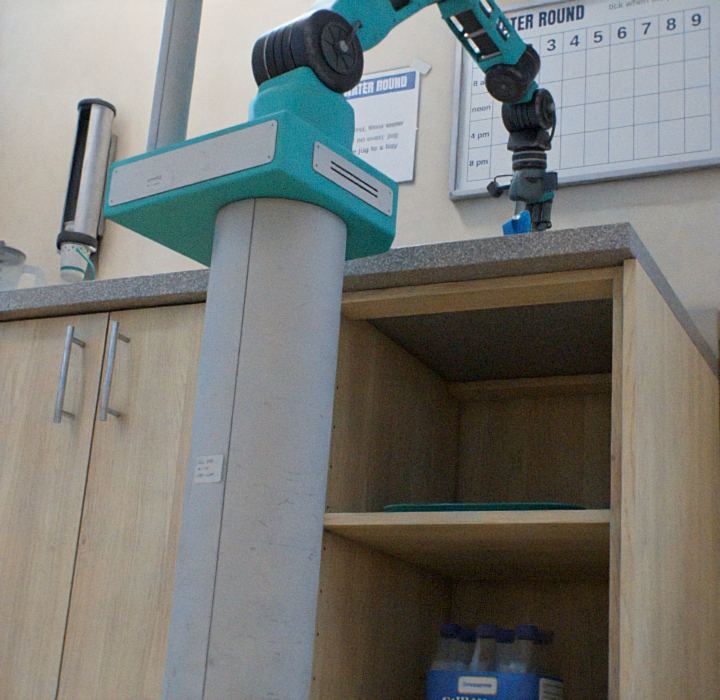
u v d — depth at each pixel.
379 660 2.090
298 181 1.521
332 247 1.590
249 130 1.541
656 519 1.792
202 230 1.689
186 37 1.771
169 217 1.655
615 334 1.791
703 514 2.104
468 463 2.462
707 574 2.100
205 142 1.585
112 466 2.072
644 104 2.553
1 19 3.484
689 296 2.401
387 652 2.120
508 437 2.443
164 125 1.725
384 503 2.149
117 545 2.020
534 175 2.135
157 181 1.619
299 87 1.648
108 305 2.157
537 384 2.373
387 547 2.077
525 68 2.093
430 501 2.332
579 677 2.247
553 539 1.888
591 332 2.113
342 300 2.004
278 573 1.441
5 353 2.248
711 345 2.338
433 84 2.802
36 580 2.068
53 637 2.019
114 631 1.974
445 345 2.236
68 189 3.041
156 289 2.094
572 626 2.279
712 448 2.217
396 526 1.877
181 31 1.770
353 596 2.019
